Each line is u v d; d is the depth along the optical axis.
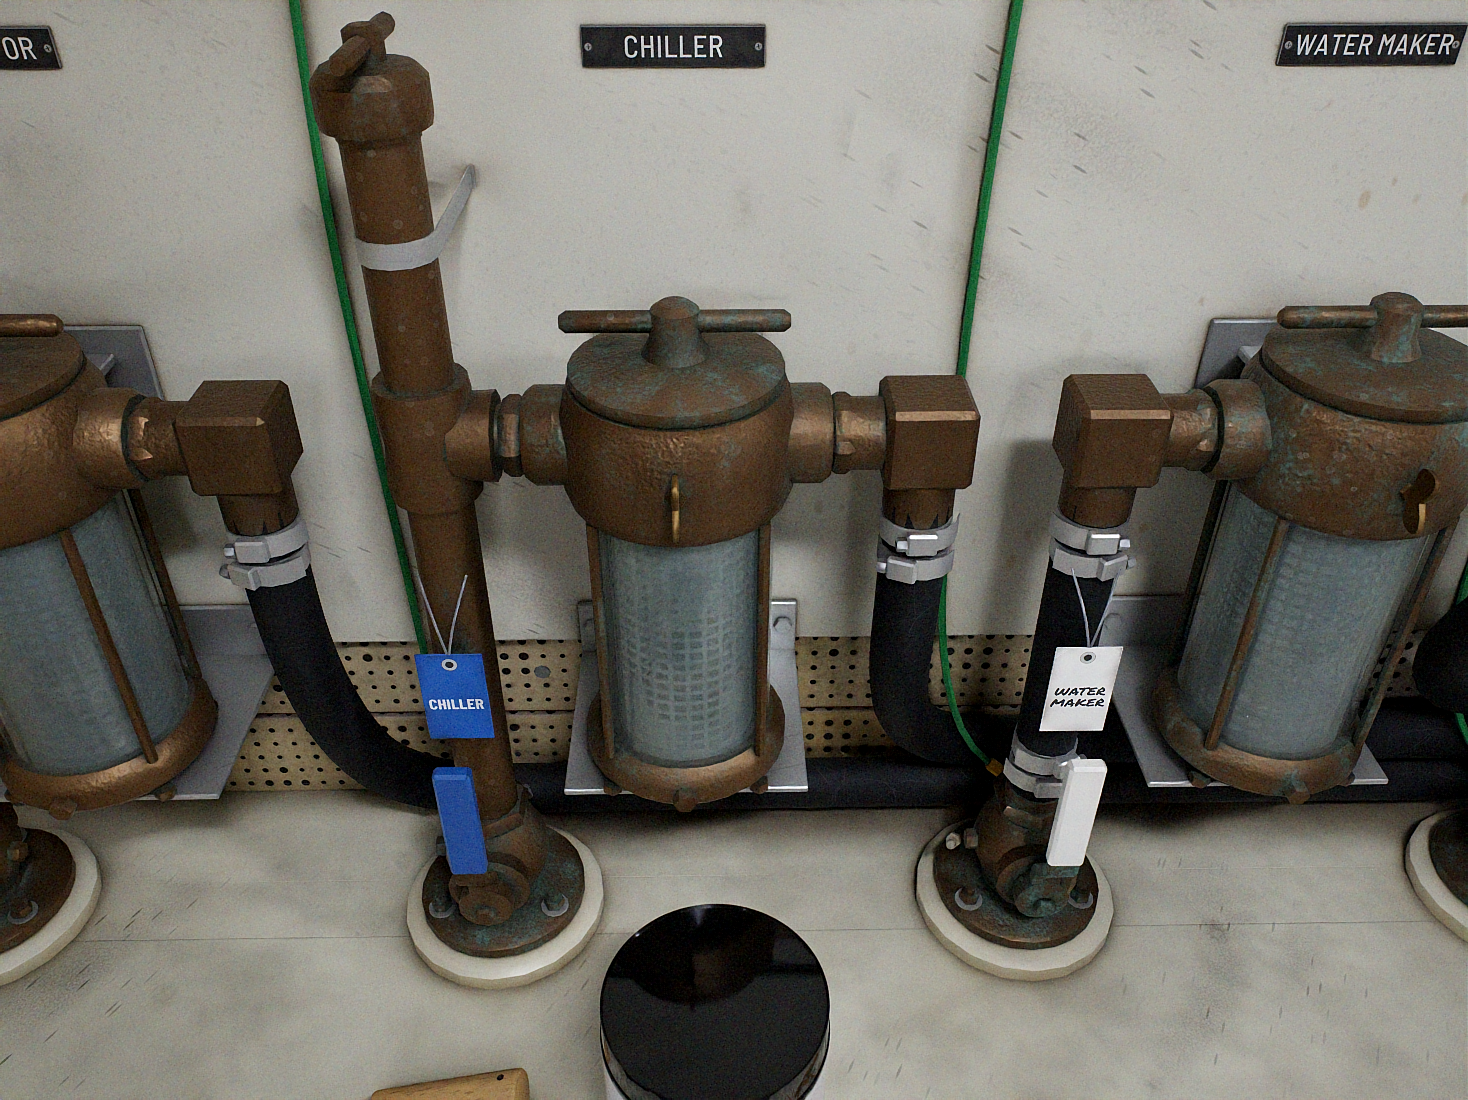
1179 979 0.718
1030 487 0.692
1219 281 0.620
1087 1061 0.674
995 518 0.704
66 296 0.613
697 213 0.594
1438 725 0.781
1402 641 0.600
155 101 0.558
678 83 0.558
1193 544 0.717
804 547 0.713
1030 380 0.652
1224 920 0.753
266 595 0.594
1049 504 0.699
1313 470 0.535
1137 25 0.547
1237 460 0.552
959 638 0.775
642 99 0.562
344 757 0.694
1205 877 0.781
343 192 0.585
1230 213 0.599
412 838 0.807
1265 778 0.632
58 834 0.792
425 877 0.763
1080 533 0.583
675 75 0.556
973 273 0.609
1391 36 0.550
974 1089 0.660
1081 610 0.610
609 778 0.645
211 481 0.551
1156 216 0.599
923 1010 0.700
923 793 0.797
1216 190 0.592
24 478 0.524
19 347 0.545
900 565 0.585
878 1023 0.693
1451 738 0.780
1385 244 0.610
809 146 0.576
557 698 0.798
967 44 0.550
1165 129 0.575
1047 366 0.647
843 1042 0.683
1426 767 0.805
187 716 0.658
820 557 0.718
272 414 0.546
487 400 0.548
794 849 0.799
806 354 0.640
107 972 0.720
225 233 0.595
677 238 0.601
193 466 0.546
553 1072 0.668
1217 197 0.594
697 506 0.523
